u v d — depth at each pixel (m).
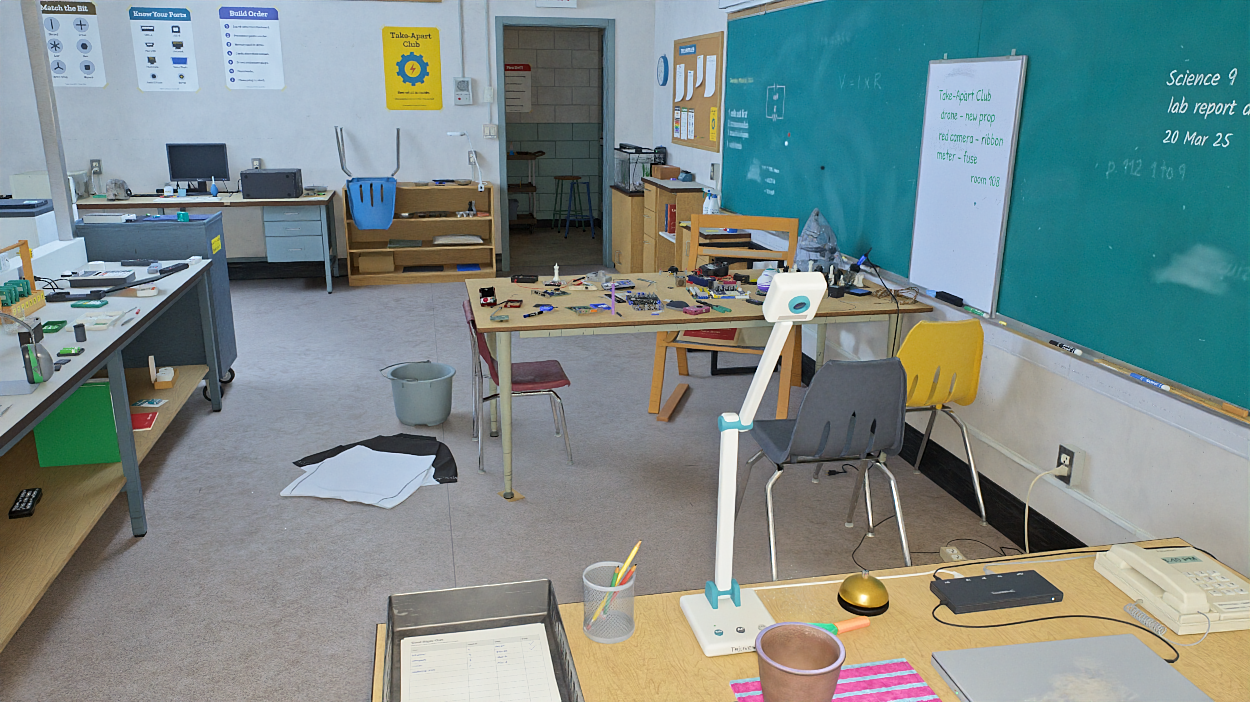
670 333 4.594
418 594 1.420
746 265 5.811
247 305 6.793
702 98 6.604
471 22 7.536
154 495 3.618
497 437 4.249
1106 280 2.781
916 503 3.599
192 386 4.181
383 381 5.051
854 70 4.304
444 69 7.592
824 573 3.070
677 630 1.438
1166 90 2.522
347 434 4.272
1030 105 3.083
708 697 1.280
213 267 4.554
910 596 1.540
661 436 4.277
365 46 7.417
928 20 3.666
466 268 7.777
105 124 7.176
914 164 3.825
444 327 6.207
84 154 7.203
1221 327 2.386
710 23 6.384
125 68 7.100
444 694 1.274
